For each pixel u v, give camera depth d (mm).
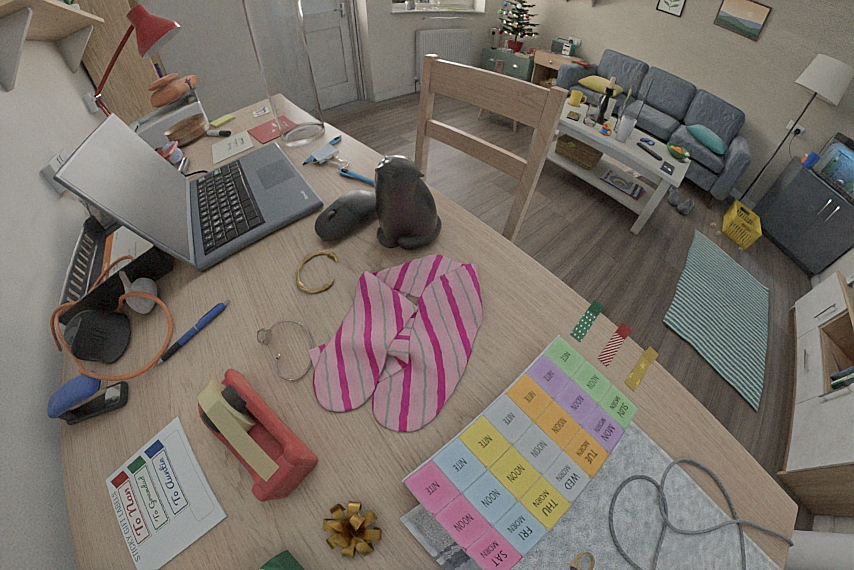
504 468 189
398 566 170
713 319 1093
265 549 169
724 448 199
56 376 235
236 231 389
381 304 319
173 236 328
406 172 297
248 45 1564
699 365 960
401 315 309
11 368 157
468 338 301
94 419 211
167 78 712
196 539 160
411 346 282
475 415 254
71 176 169
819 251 1116
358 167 515
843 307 624
